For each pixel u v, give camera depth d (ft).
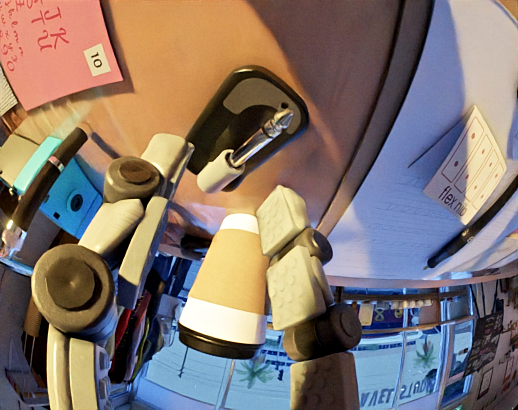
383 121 0.216
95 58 0.202
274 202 0.231
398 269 0.639
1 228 3.855
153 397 4.622
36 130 0.385
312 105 0.239
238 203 0.485
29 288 1.878
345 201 0.373
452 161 0.179
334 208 0.401
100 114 0.311
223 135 0.268
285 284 0.166
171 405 4.508
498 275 0.696
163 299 5.543
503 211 0.230
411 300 5.581
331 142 0.281
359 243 0.498
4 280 1.360
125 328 2.932
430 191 0.211
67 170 0.451
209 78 0.234
